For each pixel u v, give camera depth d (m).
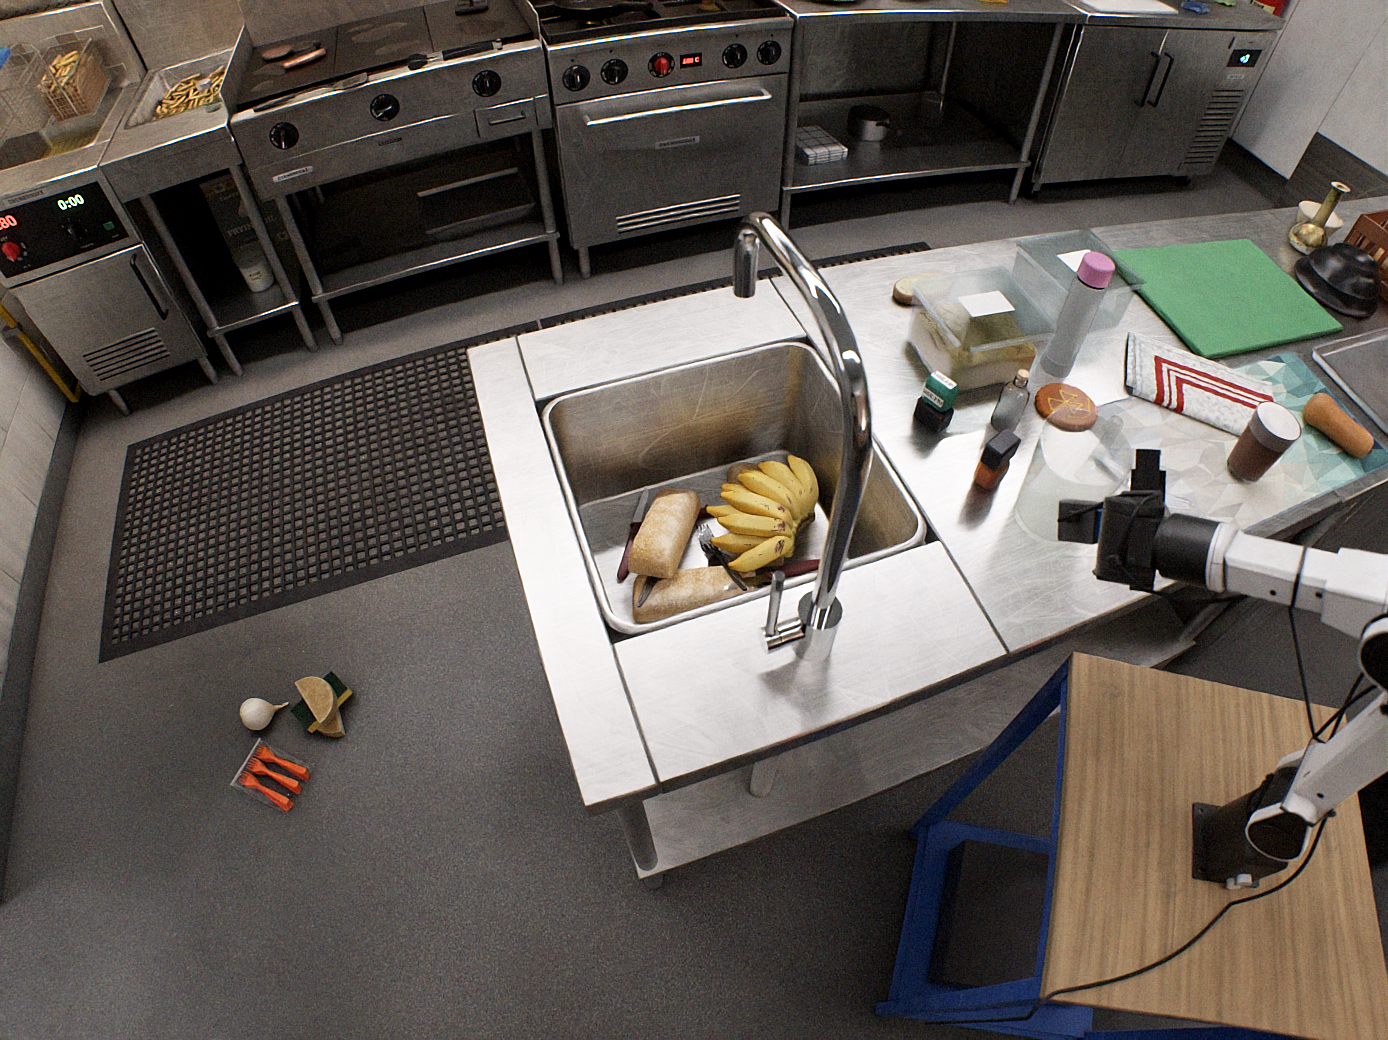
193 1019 1.312
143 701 1.733
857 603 0.883
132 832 1.536
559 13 2.123
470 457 2.186
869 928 1.474
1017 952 1.213
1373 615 0.445
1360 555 0.474
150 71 2.044
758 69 2.166
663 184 2.409
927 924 1.341
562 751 1.700
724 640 0.857
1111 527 0.623
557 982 1.411
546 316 2.551
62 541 2.025
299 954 1.412
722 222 2.879
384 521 2.057
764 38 2.083
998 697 1.529
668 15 1.990
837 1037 1.347
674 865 1.346
